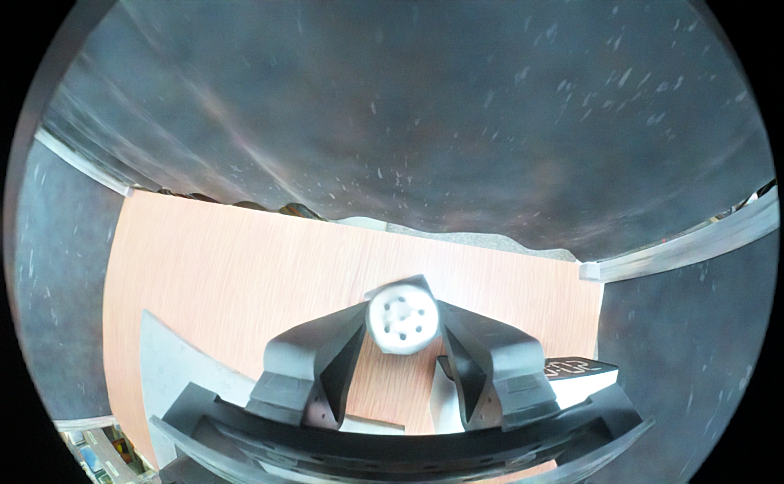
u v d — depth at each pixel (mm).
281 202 235
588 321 186
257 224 239
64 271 118
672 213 78
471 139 88
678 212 73
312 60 64
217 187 209
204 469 104
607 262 174
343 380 90
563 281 202
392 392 184
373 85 72
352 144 113
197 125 107
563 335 185
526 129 79
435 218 184
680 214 72
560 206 132
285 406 50
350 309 115
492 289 206
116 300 220
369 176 143
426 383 185
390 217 213
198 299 217
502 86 60
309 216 480
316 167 141
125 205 278
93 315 184
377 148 111
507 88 60
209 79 63
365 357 195
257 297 216
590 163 86
